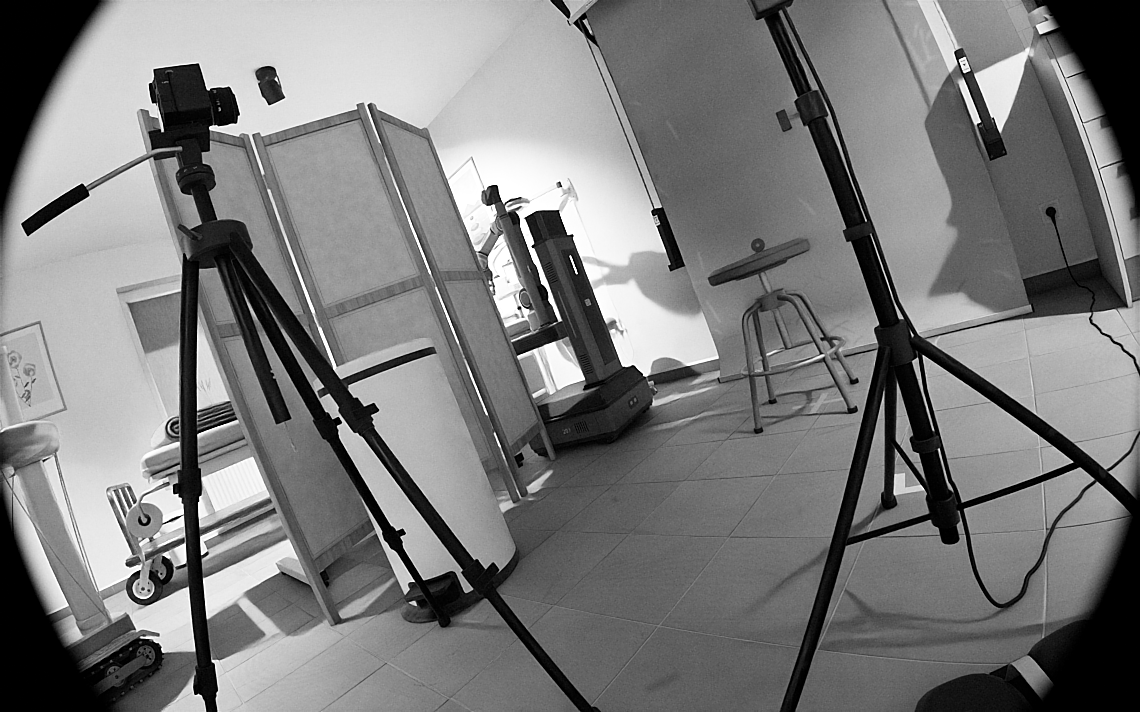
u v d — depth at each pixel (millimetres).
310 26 2421
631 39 2447
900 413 1376
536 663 936
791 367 1578
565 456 2396
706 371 3028
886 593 748
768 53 2063
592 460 2154
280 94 2609
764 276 1710
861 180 1988
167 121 756
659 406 2653
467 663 1017
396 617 1359
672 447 1908
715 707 674
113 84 2094
